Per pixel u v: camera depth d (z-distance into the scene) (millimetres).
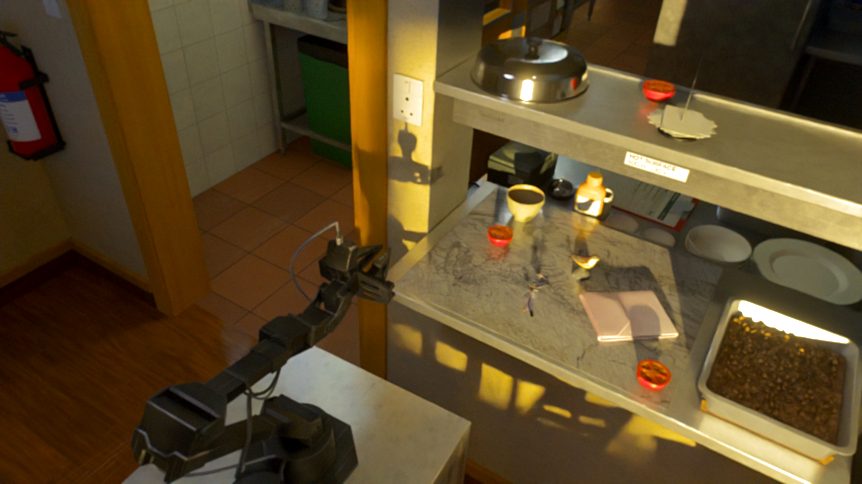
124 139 2210
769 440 1161
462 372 1847
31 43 2224
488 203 1749
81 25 1976
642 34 5951
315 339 1042
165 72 3021
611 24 6149
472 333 1370
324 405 1288
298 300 2833
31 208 2690
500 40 1405
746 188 1149
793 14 3058
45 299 2769
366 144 1571
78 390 2386
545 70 1282
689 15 3307
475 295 1442
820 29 3389
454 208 1724
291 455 1100
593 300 1422
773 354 1294
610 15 6377
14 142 2325
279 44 3604
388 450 1210
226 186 3554
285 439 1125
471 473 2047
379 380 1346
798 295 1494
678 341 1353
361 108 1520
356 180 1771
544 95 1286
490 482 2014
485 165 2488
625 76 1421
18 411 2300
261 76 3572
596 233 1657
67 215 2797
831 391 1222
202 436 810
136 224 2450
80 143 2399
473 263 1535
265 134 3768
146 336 2620
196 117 3277
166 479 808
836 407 1174
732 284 1516
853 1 3514
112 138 2221
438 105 1433
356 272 1112
